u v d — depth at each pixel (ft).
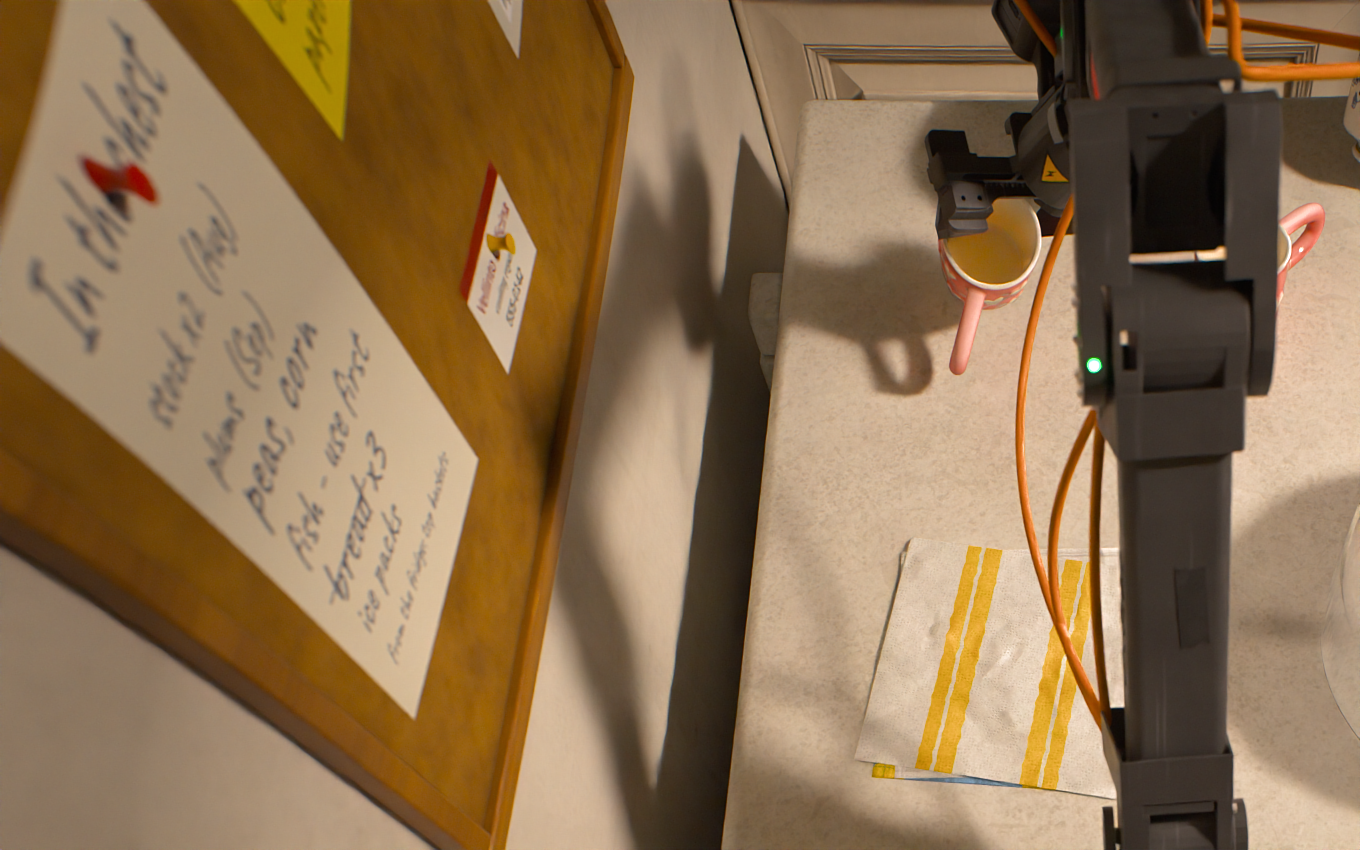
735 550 3.678
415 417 1.911
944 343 3.270
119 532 1.375
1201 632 2.042
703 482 3.388
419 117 1.983
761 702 2.879
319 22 1.778
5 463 1.248
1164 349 1.794
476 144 2.144
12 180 1.332
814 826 2.763
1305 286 3.335
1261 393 1.882
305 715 1.614
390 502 1.840
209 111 1.565
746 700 2.886
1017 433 2.601
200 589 1.474
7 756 1.288
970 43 3.826
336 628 1.707
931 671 2.896
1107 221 1.720
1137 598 2.009
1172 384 1.833
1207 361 1.807
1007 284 2.986
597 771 2.652
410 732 1.887
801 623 2.958
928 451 3.142
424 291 1.957
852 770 2.814
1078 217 1.716
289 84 1.707
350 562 1.741
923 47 3.841
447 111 2.063
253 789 1.594
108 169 1.398
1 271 1.298
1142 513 1.935
